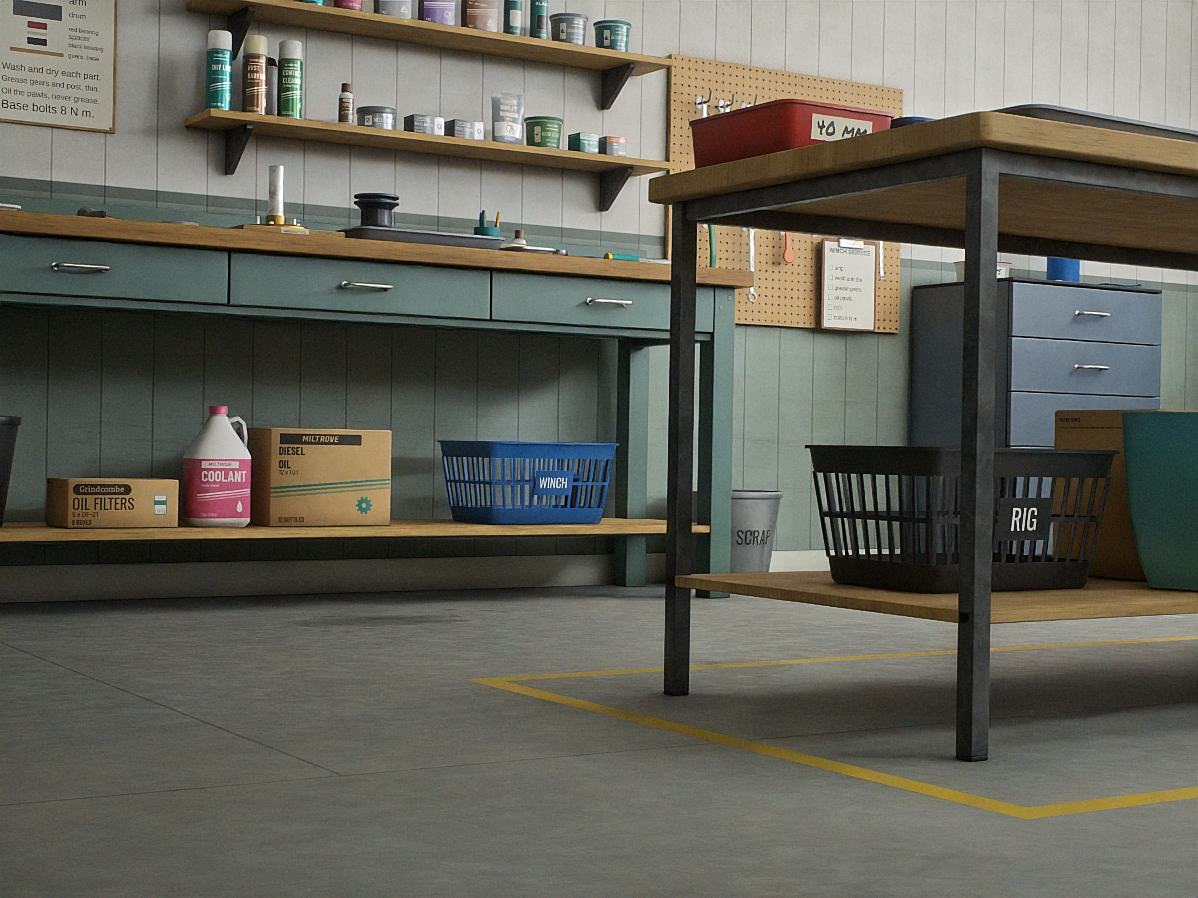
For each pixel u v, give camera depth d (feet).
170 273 13.813
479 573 17.195
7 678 10.237
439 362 16.969
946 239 11.020
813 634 13.467
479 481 15.876
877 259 19.663
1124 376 19.607
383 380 16.669
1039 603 8.553
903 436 19.977
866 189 8.715
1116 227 10.820
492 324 15.337
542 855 6.061
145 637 12.465
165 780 7.271
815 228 10.488
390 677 10.576
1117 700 10.141
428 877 5.726
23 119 14.911
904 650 12.494
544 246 17.456
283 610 14.621
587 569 17.826
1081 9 21.348
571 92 17.691
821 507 9.620
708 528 16.492
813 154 8.844
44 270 13.314
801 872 5.884
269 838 6.246
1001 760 8.095
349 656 11.573
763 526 17.584
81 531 13.515
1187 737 8.852
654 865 5.945
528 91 17.438
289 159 16.162
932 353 19.719
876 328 19.666
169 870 5.758
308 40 16.245
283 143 16.131
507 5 16.689
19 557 14.958
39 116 14.979
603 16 17.874
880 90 19.658
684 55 18.386
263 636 12.661
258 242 14.060
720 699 9.897
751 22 18.824
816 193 9.029
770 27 18.953
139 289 13.688
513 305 15.385
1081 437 10.537
